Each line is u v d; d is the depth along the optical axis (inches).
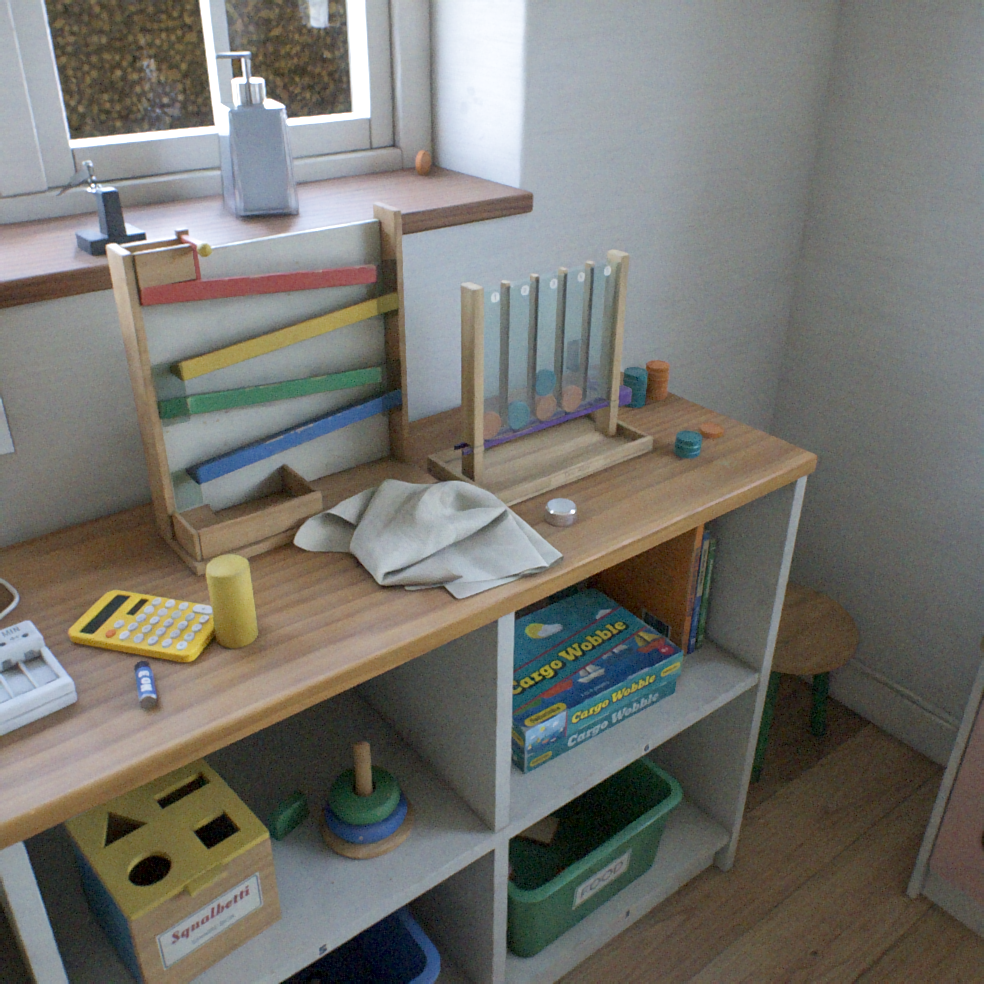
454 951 52.73
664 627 55.75
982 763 54.11
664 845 60.07
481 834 44.49
